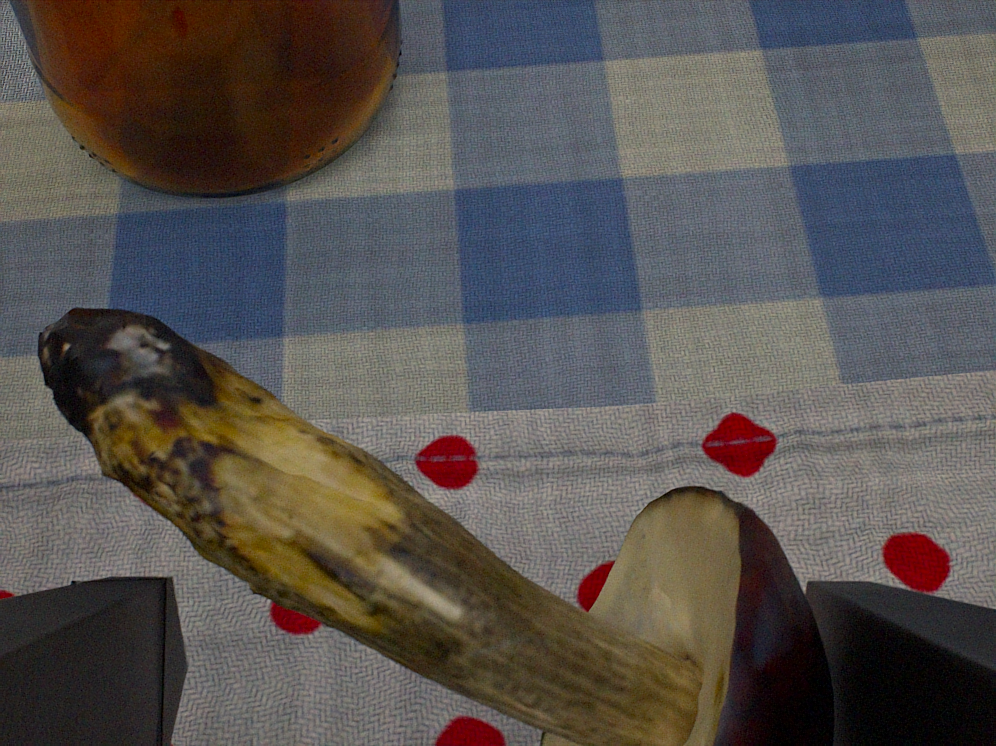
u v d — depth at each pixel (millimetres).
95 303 233
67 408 115
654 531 122
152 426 111
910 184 242
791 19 265
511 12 268
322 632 198
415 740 189
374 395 221
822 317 227
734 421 215
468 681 107
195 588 203
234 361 226
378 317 230
